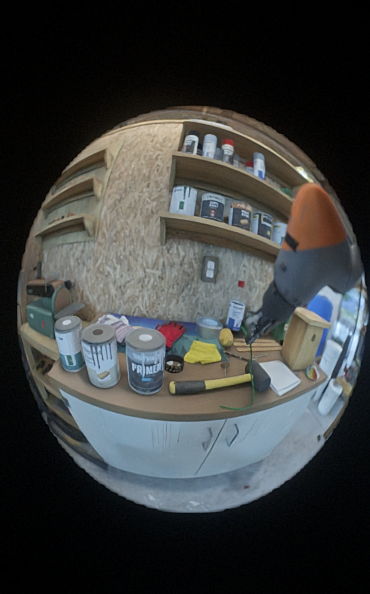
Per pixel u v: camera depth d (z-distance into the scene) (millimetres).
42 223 482
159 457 437
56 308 491
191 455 450
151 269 763
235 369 512
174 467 491
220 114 540
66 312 532
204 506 360
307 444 675
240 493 449
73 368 319
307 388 403
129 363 336
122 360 452
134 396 335
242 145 473
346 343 1107
